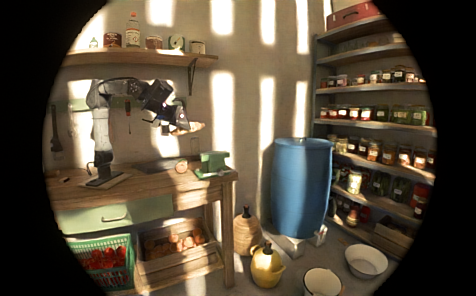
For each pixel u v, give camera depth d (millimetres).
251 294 1048
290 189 1268
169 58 955
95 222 654
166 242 1187
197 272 992
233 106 1386
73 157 944
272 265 1050
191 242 1100
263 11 1346
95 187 692
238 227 1357
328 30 1490
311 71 1708
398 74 1052
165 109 634
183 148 1264
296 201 1262
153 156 1178
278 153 1339
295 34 1537
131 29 852
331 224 1683
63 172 873
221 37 1236
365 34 1417
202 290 1073
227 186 935
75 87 884
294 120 1717
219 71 1281
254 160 1580
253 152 1559
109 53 777
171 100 1134
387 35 1277
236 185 1539
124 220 711
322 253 1379
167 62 1033
